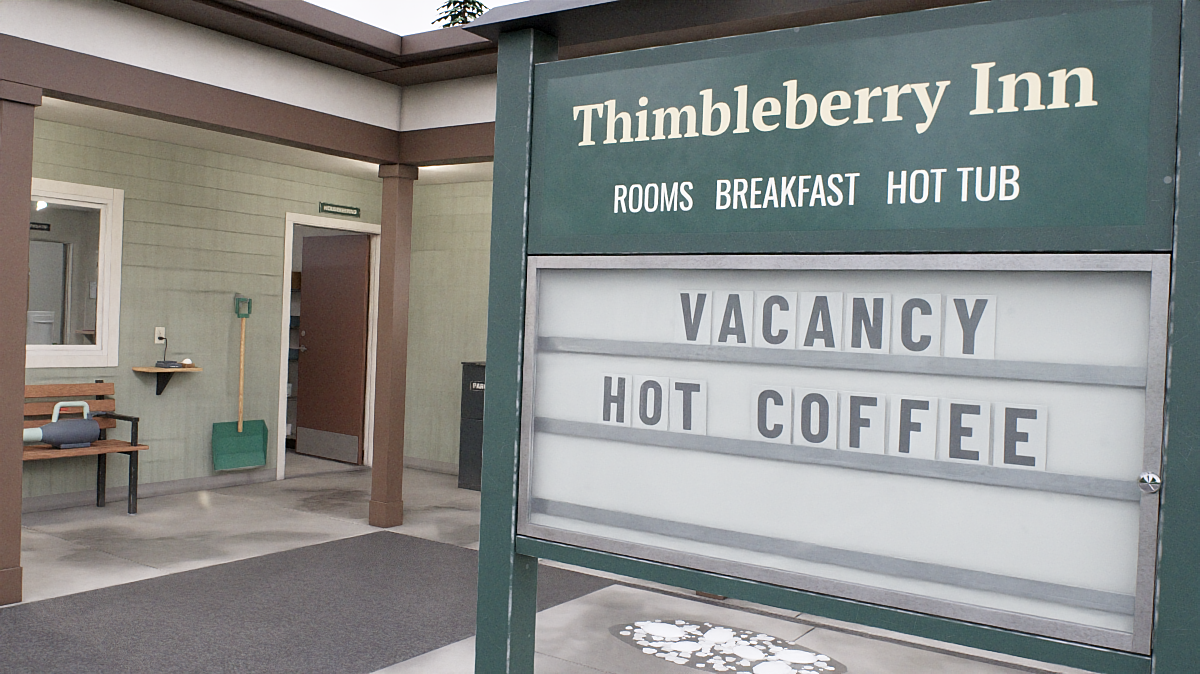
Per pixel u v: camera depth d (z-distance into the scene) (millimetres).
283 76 5378
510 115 2174
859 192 1738
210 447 7246
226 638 4006
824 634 4370
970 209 1631
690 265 1927
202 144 6888
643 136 1991
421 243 8623
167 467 6962
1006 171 1600
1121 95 1505
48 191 6182
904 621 1684
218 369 7275
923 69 1677
